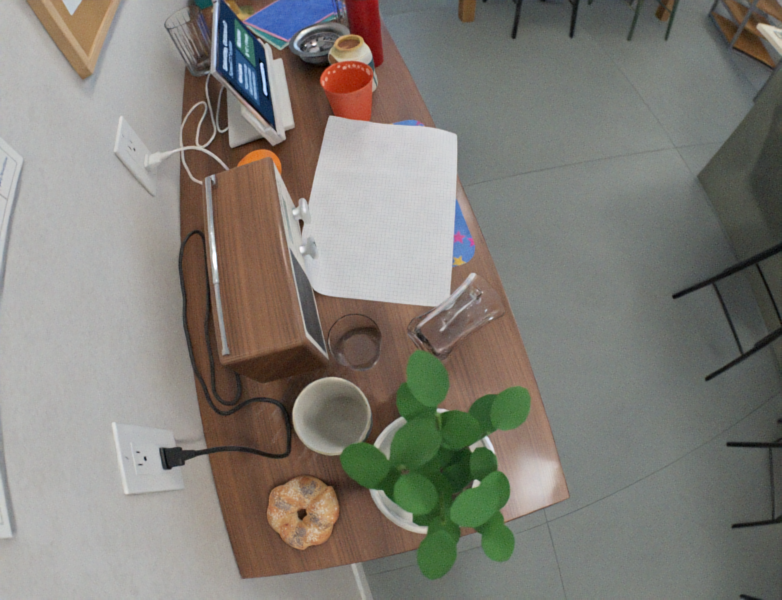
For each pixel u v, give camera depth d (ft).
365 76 2.007
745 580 3.197
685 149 5.234
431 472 1.069
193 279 1.944
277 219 1.509
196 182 2.133
